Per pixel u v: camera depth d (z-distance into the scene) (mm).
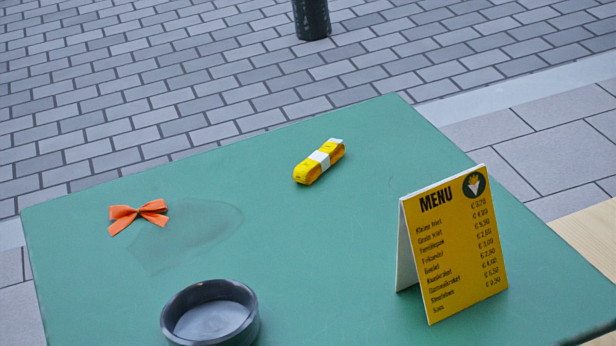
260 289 1074
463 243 975
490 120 2775
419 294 1027
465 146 2670
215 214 1221
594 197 2373
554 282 1012
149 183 1312
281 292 1064
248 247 1148
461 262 980
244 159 1331
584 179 2446
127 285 1117
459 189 957
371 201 1195
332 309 1026
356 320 1005
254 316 986
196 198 1261
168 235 1195
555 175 2481
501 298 1002
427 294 971
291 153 1327
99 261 1167
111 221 1242
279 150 1339
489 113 2811
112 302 1093
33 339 2209
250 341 990
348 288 1053
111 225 1229
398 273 1014
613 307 966
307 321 1015
